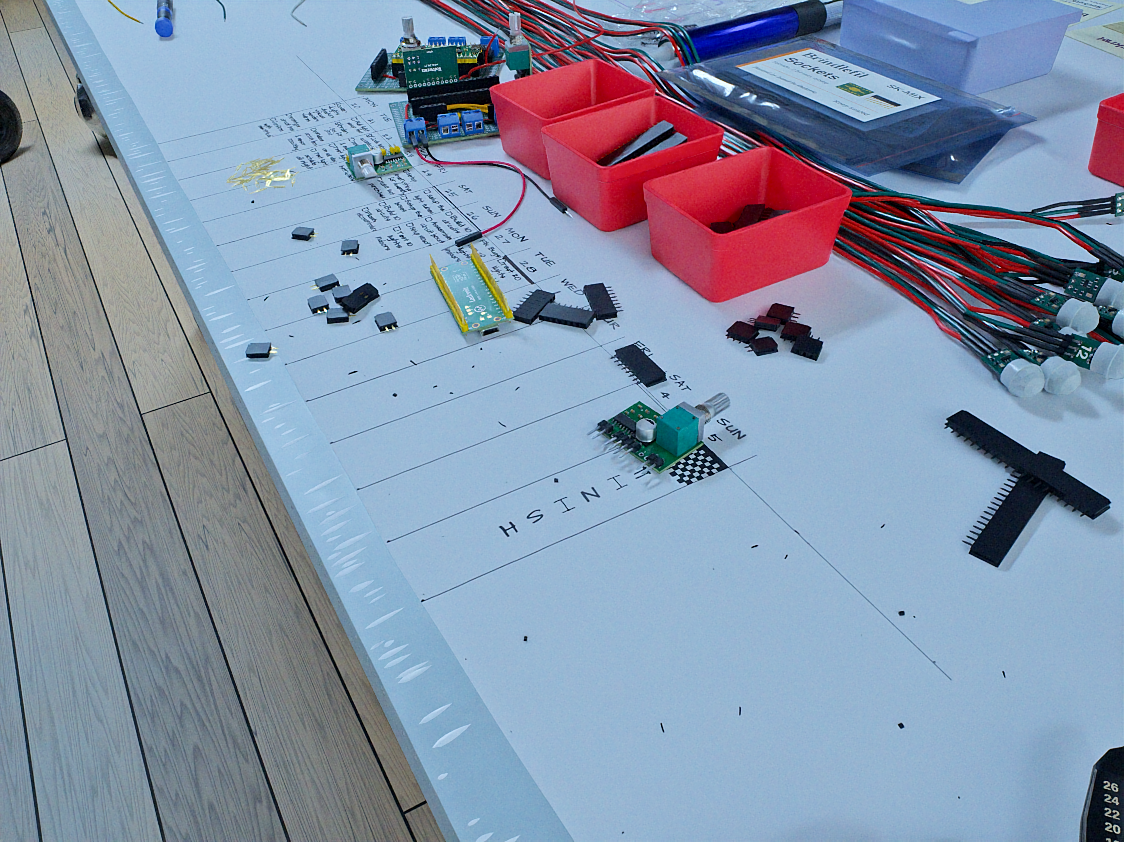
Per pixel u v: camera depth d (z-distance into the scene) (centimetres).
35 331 173.7
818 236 37.3
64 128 246.3
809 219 36.3
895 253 39.0
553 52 56.7
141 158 49.6
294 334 36.6
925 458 29.9
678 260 37.9
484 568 27.2
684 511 28.6
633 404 32.3
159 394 157.7
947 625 25.0
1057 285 35.8
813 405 32.2
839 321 35.9
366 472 30.5
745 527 28.0
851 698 23.5
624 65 57.3
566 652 24.9
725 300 37.1
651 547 27.5
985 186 43.7
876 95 48.2
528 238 41.6
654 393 33.0
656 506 28.8
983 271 36.4
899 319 35.8
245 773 104.5
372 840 98.1
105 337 171.3
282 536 131.7
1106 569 26.3
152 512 136.4
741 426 31.5
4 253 196.6
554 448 31.0
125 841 99.1
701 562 27.0
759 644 24.8
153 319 175.2
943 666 24.1
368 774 103.8
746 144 46.7
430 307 37.7
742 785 21.8
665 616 25.6
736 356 34.4
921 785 21.7
